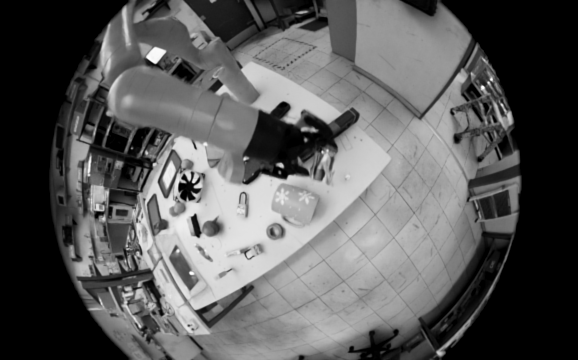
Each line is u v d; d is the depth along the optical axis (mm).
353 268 1053
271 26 1925
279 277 1220
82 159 750
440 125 928
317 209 461
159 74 88
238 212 517
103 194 1550
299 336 1024
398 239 974
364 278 1003
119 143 1332
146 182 2204
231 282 506
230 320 1273
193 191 576
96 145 827
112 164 1405
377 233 1046
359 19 621
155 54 1020
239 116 154
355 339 835
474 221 605
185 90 116
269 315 1168
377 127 1167
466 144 758
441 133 921
